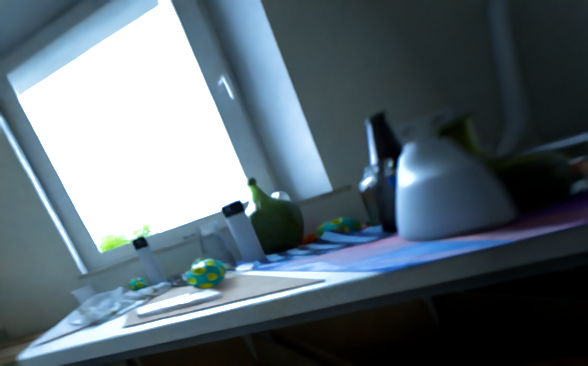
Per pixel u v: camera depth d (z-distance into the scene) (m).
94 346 0.352
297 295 0.274
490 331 0.499
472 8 0.573
